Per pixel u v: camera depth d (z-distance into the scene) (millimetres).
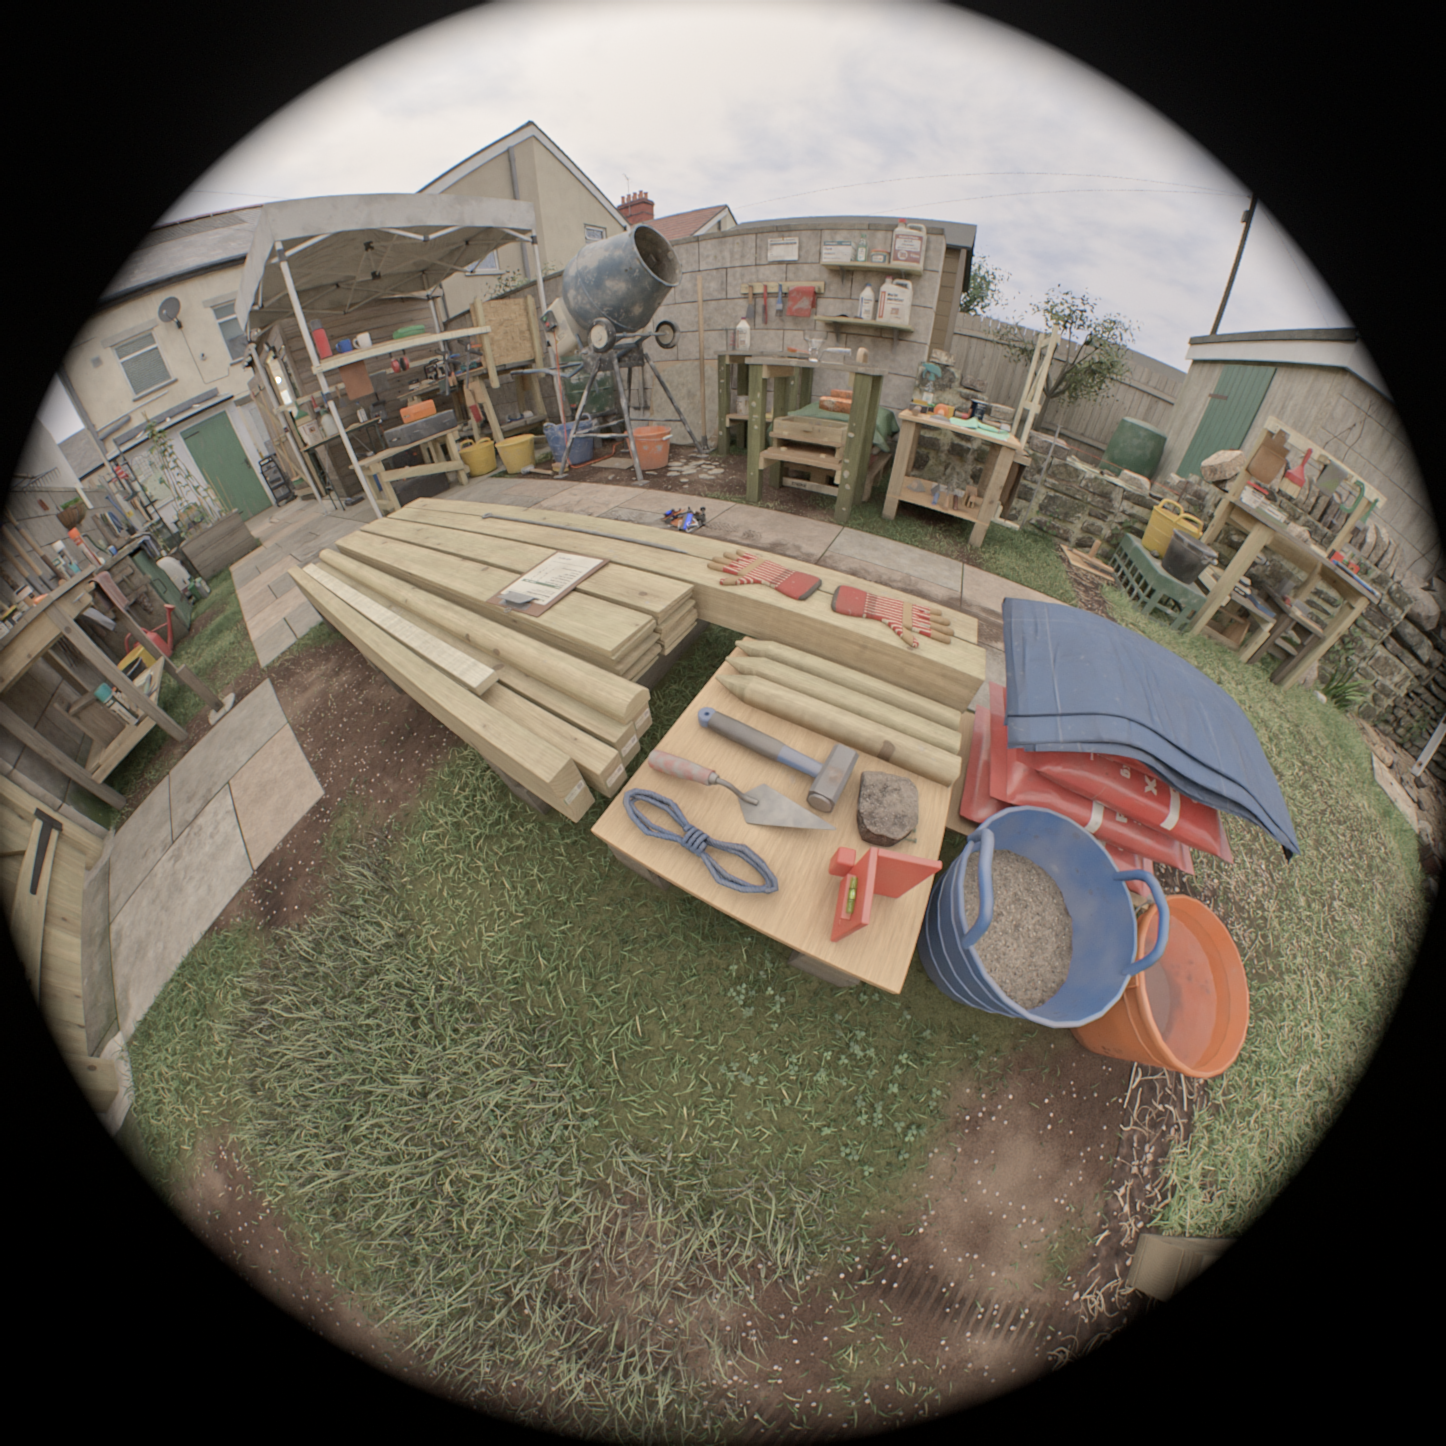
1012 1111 367
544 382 3088
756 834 532
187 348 2332
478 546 996
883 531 1660
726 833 534
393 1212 246
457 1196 288
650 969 568
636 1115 415
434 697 569
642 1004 530
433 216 1200
